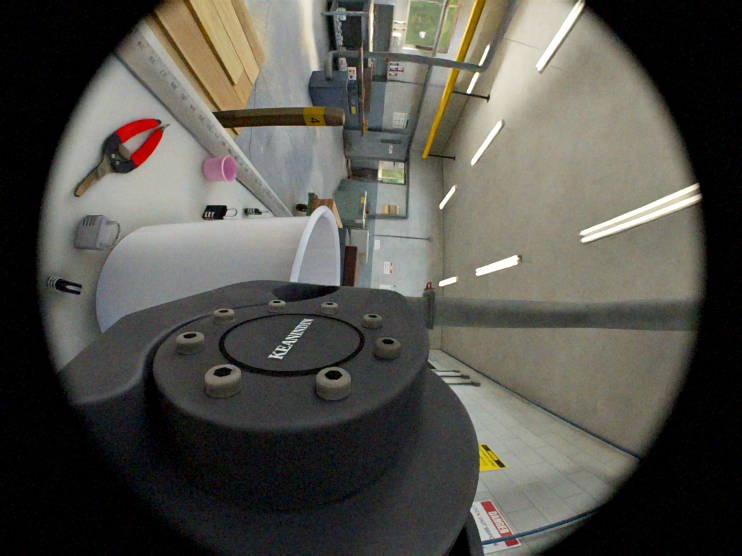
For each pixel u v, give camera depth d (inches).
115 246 8.46
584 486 36.74
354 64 179.43
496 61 143.43
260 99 74.57
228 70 31.93
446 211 270.22
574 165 82.99
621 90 53.74
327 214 11.06
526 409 89.38
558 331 89.10
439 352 233.20
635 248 55.92
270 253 7.70
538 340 101.56
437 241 273.20
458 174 233.38
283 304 1.99
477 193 185.94
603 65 58.41
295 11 83.51
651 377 44.52
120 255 8.01
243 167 19.11
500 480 46.18
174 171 11.75
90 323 7.12
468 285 194.35
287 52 87.11
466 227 207.16
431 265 267.56
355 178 344.93
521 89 117.28
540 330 101.14
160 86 9.00
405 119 243.57
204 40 24.46
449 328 231.06
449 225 256.52
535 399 95.80
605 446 50.49
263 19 61.95
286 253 7.67
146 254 7.95
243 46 34.87
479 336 165.01
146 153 9.25
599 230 61.77
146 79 8.01
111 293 7.34
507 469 50.32
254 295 2.42
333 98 130.77
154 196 10.56
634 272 55.97
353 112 145.61
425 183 287.41
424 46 159.20
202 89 28.30
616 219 54.23
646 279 51.40
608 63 55.85
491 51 103.55
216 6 24.52
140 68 7.43
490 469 51.21
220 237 8.39
